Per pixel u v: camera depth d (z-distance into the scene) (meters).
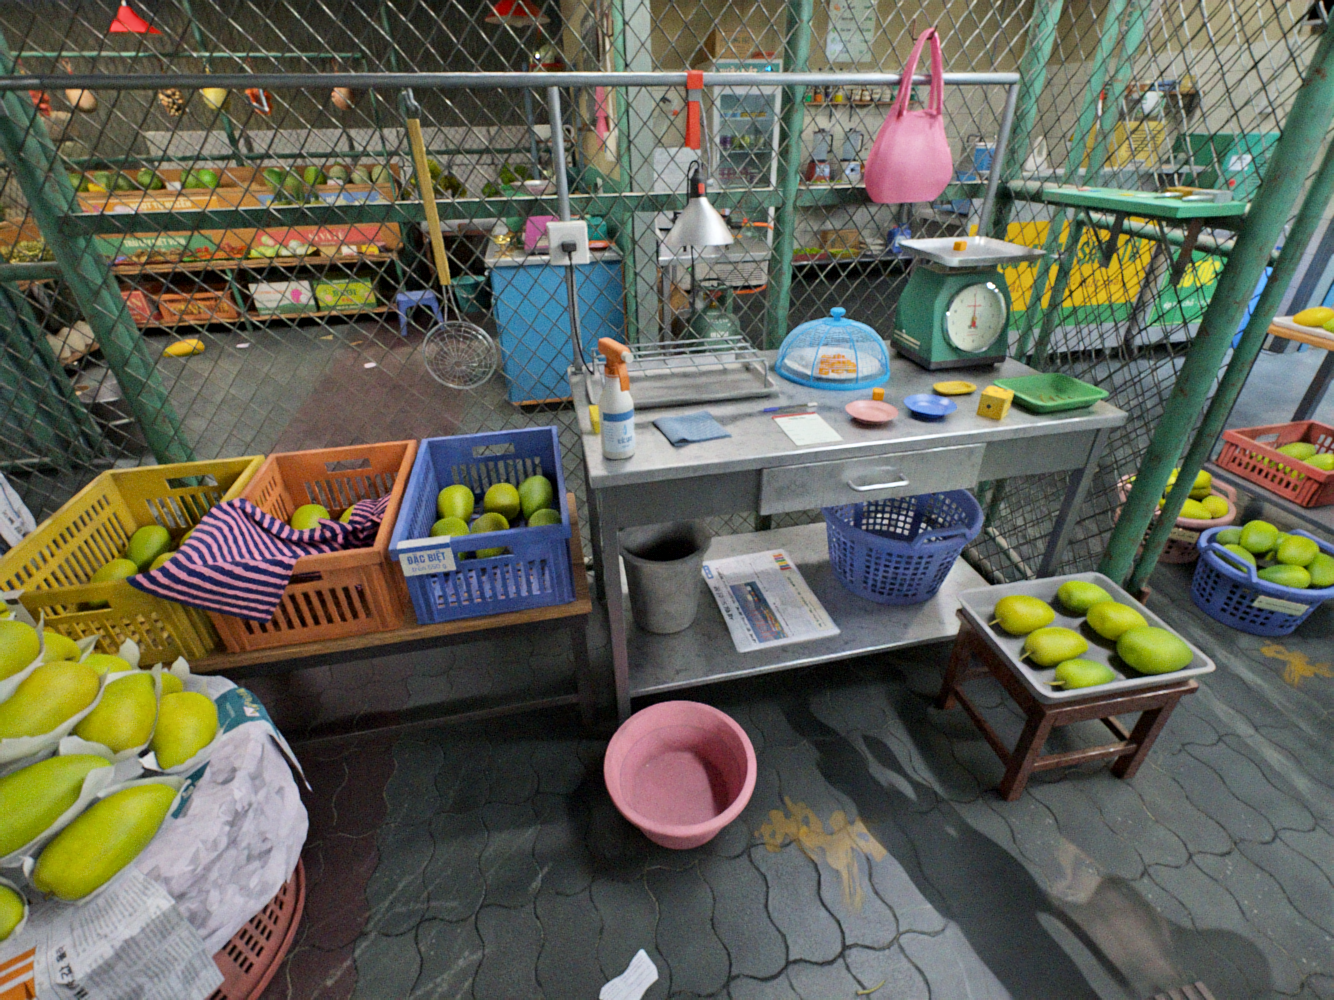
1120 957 1.144
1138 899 1.229
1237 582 1.816
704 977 1.127
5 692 0.796
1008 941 1.170
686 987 1.115
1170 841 1.327
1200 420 3.173
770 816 1.389
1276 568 1.768
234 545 1.304
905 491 1.332
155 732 0.981
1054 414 1.353
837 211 6.208
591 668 1.776
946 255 1.539
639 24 2.435
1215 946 1.157
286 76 1.209
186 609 1.220
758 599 1.759
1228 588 1.845
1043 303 3.633
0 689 0.786
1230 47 4.114
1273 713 1.608
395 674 1.766
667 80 1.346
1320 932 1.174
